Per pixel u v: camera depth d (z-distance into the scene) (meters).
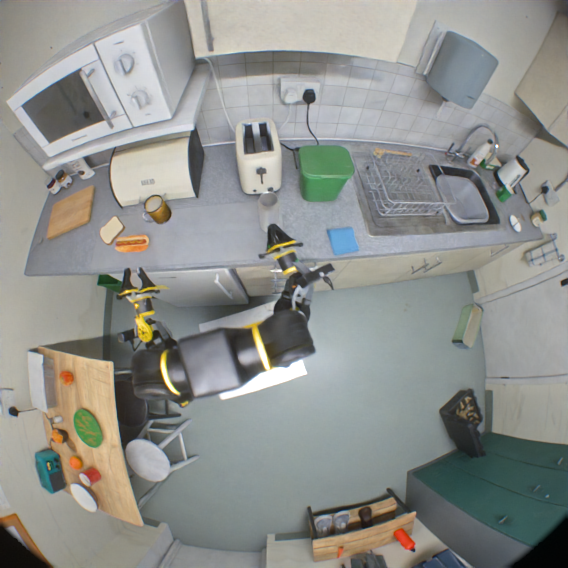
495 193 0.986
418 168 0.978
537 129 0.740
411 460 1.130
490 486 0.462
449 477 0.778
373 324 1.584
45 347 0.761
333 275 1.186
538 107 0.479
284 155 0.991
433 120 0.893
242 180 0.824
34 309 0.775
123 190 0.803
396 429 1.258
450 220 0.886
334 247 0.814
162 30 0.323
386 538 0.565
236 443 1.232
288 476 1.130
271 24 0.343
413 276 1.455
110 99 0.370
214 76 0.637
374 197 0.889
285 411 1.341
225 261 0.792
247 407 1.345
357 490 1.054
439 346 1.501
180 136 0.791
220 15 0.309
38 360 0.622
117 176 0.772
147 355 0.395
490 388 1.250
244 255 0.802
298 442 1.247
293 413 1.335
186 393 0.485
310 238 0.833
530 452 0.480
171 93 0.444
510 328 1.182
